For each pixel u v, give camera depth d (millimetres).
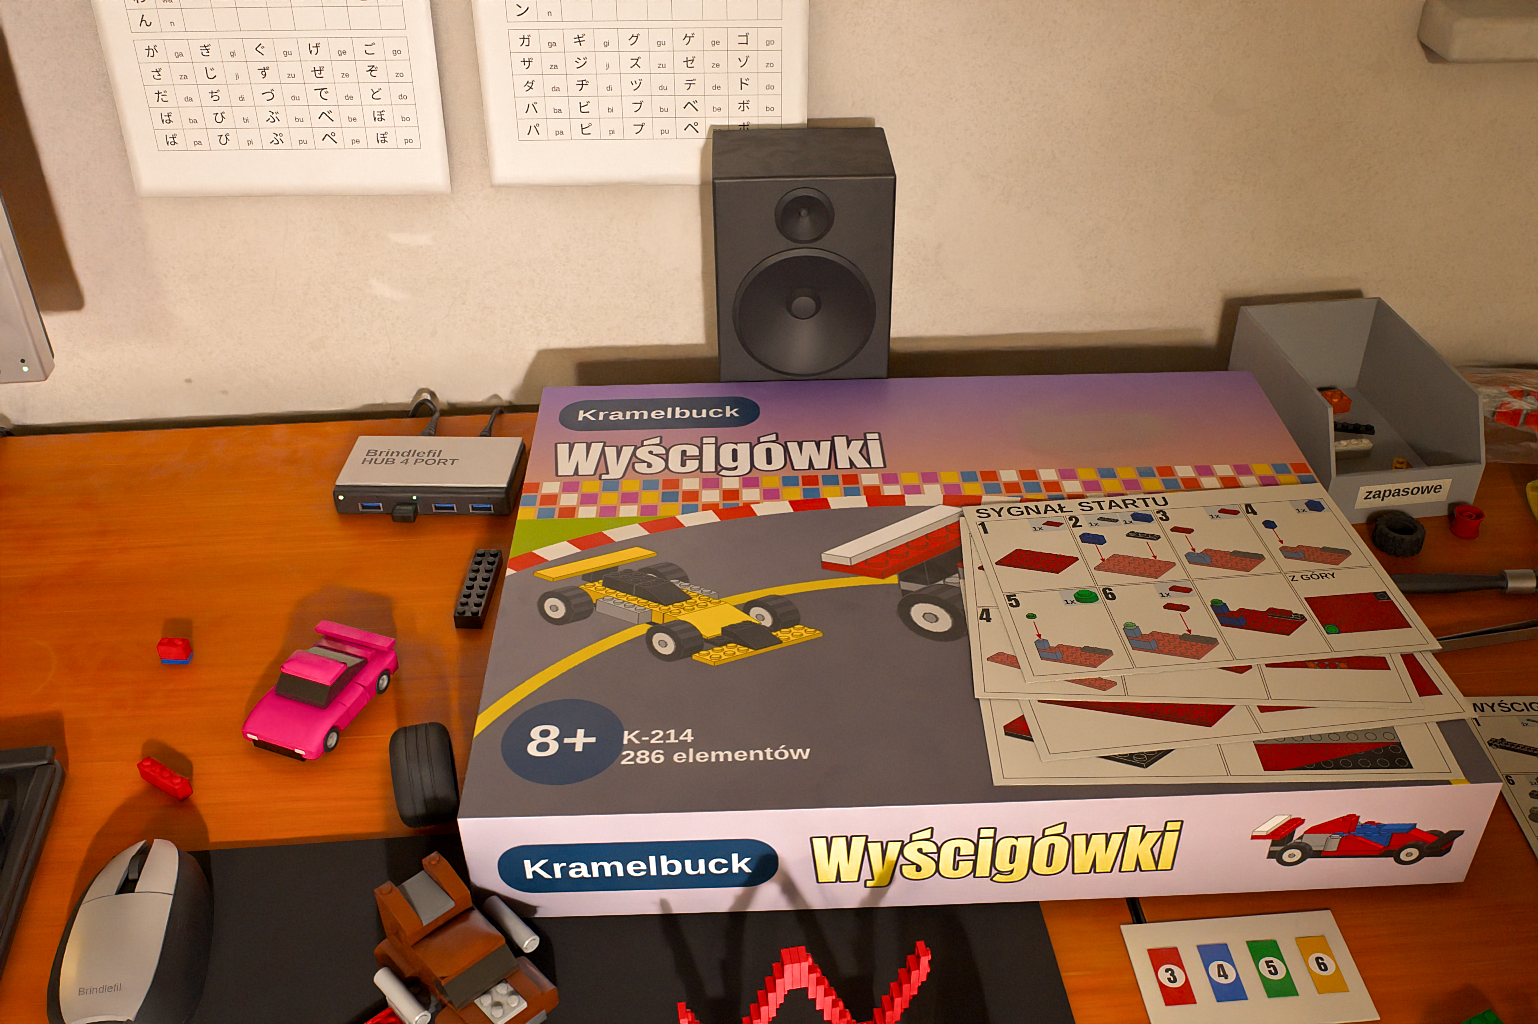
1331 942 641
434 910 603
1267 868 649
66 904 665
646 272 1009
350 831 703
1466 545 886
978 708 667
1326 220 1020
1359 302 997
